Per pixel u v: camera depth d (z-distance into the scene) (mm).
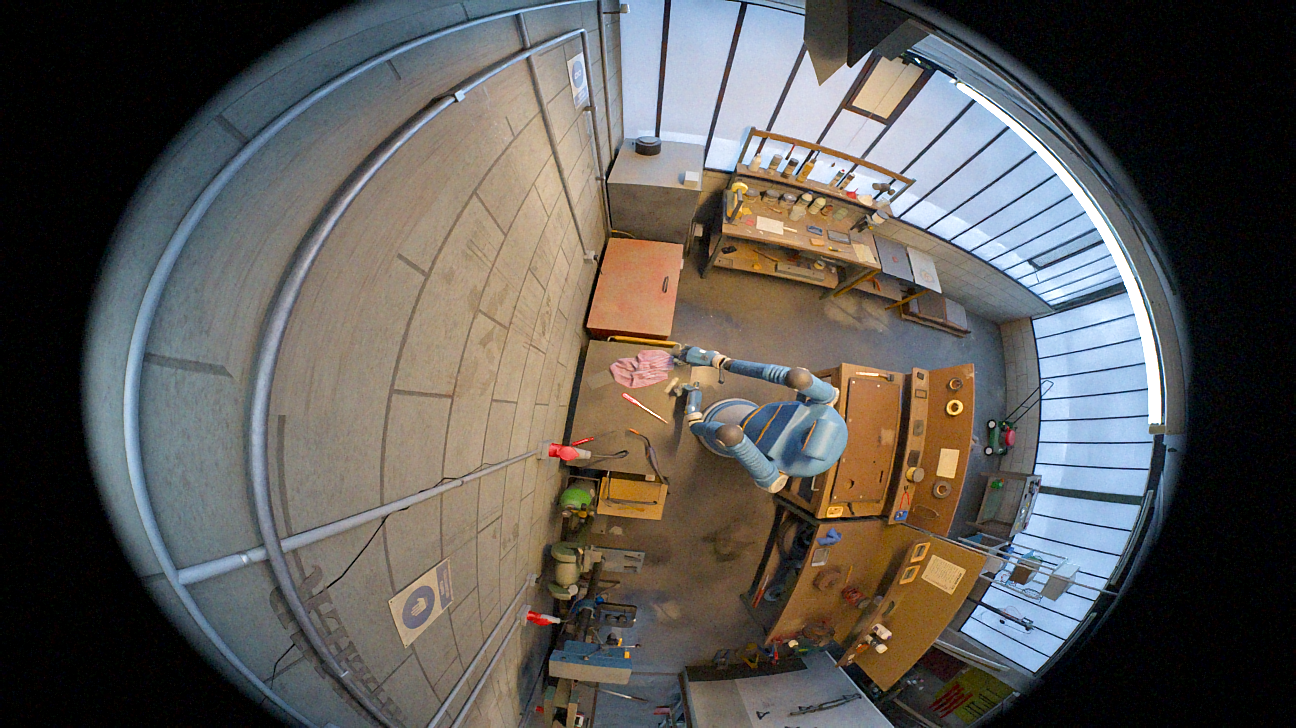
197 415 105
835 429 1120
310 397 263
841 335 2716
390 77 129
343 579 261
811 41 123
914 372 1619
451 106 274
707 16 397
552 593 1384
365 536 341
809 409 1392
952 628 1671
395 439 443
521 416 1082
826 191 1585
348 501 321
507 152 515
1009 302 2153
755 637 2255
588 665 905
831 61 156
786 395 2633
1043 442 1851
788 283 2785
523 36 230
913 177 1244
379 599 322
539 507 1469
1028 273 1525
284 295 179
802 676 1725
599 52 575
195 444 98
